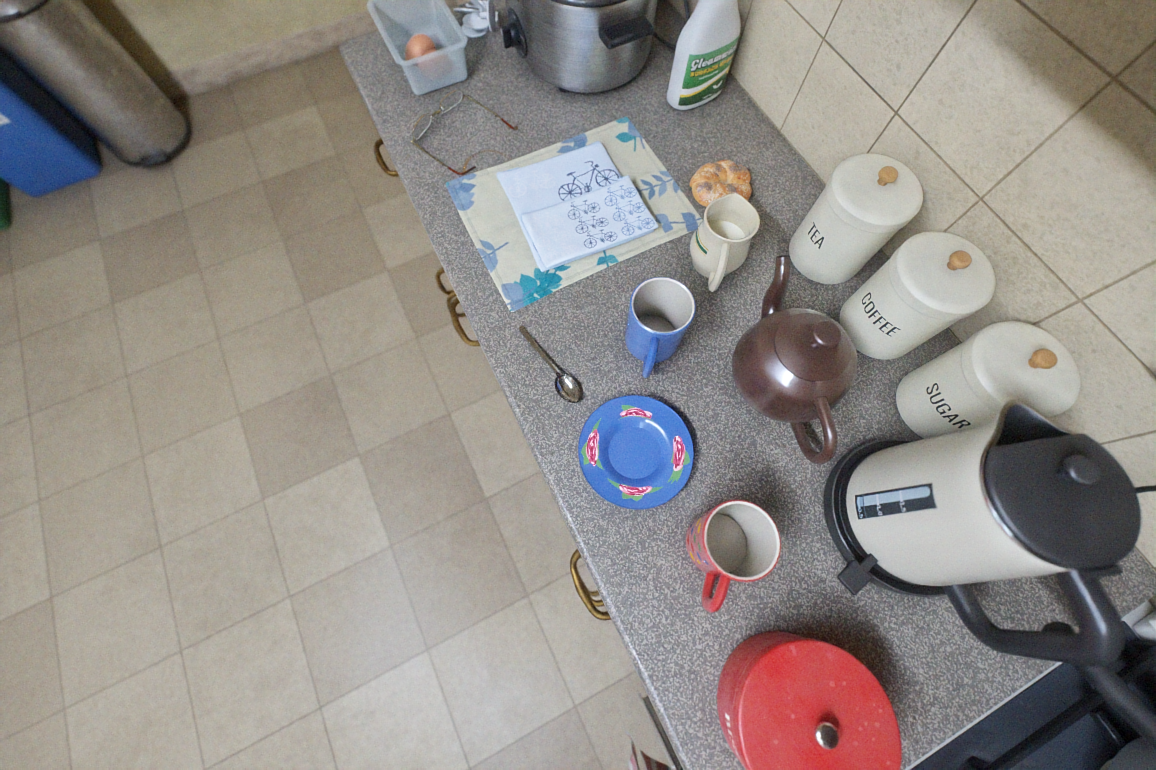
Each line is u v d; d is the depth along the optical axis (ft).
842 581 1.750
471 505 4.878
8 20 4.635
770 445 2.057
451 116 2.699
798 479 2.007
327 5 6.695
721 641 1.800
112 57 5.445
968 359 1.723
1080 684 1.817
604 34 2.343
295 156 6.437
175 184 6.272
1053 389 1.640
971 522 1.356
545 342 2.221
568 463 2.029
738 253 2.137
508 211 2.470
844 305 2.249
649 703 3.742
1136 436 1.748
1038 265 1.798
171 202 6.173
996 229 1.875
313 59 7.067
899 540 1.627
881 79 2.030
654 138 2.646
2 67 5.317
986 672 1.767
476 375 5.363
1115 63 1.398
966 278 1.784
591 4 2.251
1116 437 1.808
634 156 2.598
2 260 5.869
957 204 1.968
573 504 1.971
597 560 1.897
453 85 2.781
